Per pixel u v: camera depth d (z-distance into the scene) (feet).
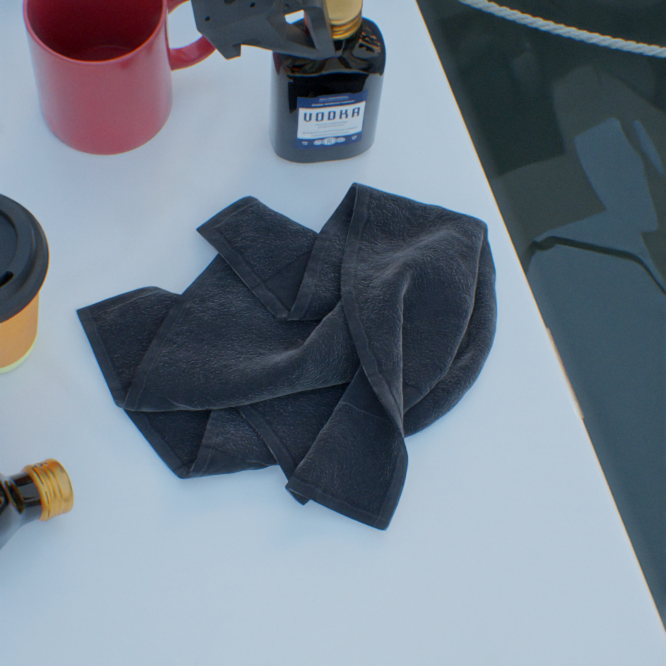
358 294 3.057
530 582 2.974
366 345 3.007
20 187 3.255
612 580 2.983
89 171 3.278
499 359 3.154
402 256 3.100
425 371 3.045
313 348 3.002
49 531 2.967
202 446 2.978
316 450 2.980
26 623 2.896
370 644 2.912
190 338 3.073
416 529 3.005
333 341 3.022
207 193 3.271
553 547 3.004
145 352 3.102
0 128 3.308
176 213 3.249
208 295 3.120
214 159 3.303
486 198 3.298
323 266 3.127
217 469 2.987
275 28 2.606
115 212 3.243
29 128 3.311
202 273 3.158
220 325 3.085
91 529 2.973
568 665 2.914
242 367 3.026
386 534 2.998
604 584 2.979
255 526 2.991
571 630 2.941
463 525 3.012
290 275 3.139
